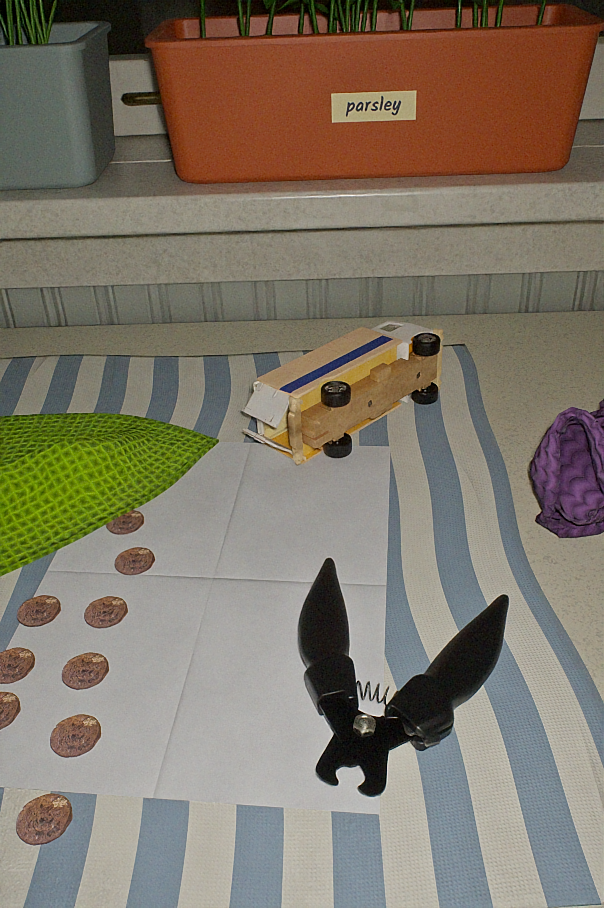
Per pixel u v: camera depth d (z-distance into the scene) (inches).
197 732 13.03
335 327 24.80
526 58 18.80
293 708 13.34
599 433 14.68
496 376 22.04
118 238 23.60
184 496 18.09
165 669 14.10
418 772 12.33
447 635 14.54
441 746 12.68
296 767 12.45
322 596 14.73
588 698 13.29
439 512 17.35
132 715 13.34
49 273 24.21
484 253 23.79
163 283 24.38
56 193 20.65
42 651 14.53
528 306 25.23
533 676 13.70
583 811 11.70
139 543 16.84
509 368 22.38
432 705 12.72
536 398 21.05
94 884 11.08
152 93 23.08
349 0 19.77
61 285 24.42
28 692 13.80
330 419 18.38
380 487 18.11
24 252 23.85
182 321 25.58
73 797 12.19
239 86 19.20
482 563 15.99
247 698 13.54
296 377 18.58
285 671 13.97
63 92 19.30
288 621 14.92
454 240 23.58
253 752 12.69
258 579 15.85
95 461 17.98
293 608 15.18
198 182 20.68
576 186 19.91
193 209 20.26
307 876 11.07
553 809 11.75
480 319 24.91
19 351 24.22
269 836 11.57
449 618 14.87
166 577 15.98
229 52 18.74
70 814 11.90
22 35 21.74
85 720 13.20
